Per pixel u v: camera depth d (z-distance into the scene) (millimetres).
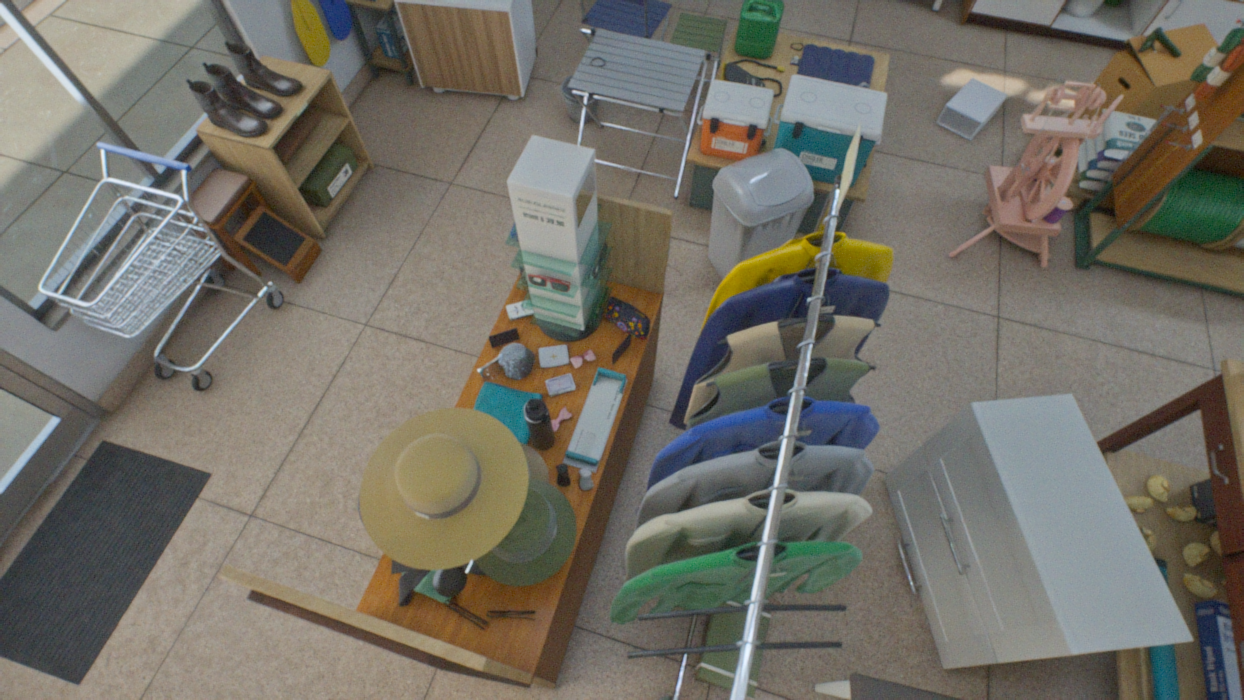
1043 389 2932
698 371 1893
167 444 2777
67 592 2472
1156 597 1763
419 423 1476
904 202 3488
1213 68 2572
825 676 2348
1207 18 3799
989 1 4075
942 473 2252
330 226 3383
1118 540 1839
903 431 2826
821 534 1559
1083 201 3499
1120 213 3019
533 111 3828
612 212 1980
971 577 2127
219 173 2970
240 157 2930
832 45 3571
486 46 3538
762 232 2812
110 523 2604
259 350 3010
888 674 2352
